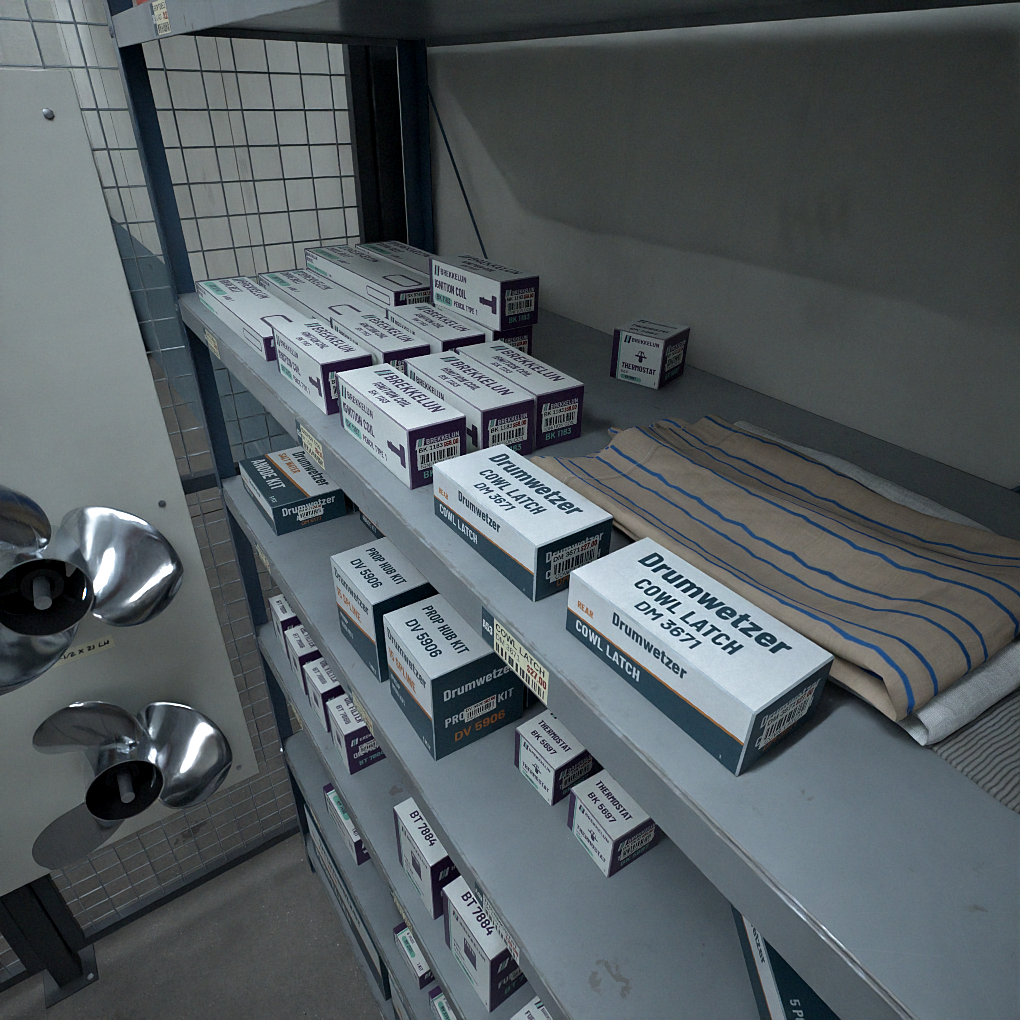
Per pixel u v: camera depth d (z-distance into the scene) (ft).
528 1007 2.518
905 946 0.867
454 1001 2.802
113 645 4.212
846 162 2.057
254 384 2.600
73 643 4.062
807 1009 1.616
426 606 2.507
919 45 1.817
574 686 1.243
